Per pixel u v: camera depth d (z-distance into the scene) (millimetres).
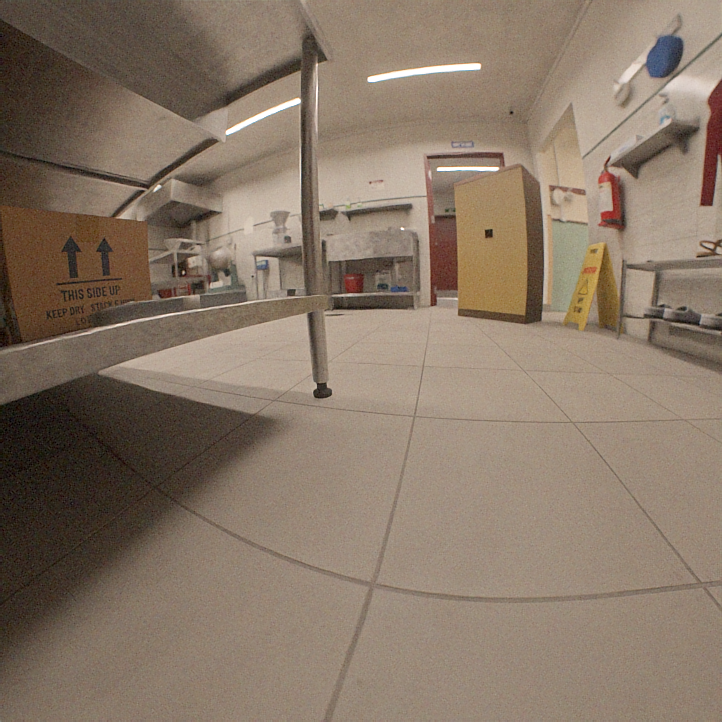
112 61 157
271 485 269
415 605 130
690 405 287
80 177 355
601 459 239
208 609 115
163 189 2541
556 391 467
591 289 1168
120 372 763
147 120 301
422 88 1747
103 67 151
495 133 2144
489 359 738
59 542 120
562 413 375
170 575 134
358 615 125
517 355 767
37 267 209
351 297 3371
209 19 194
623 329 1136
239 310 263
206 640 92
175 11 160
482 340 1018
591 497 188
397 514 225
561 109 1232
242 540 188
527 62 1125
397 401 492
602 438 280
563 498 201
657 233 735
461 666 81
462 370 651
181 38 211
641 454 220
